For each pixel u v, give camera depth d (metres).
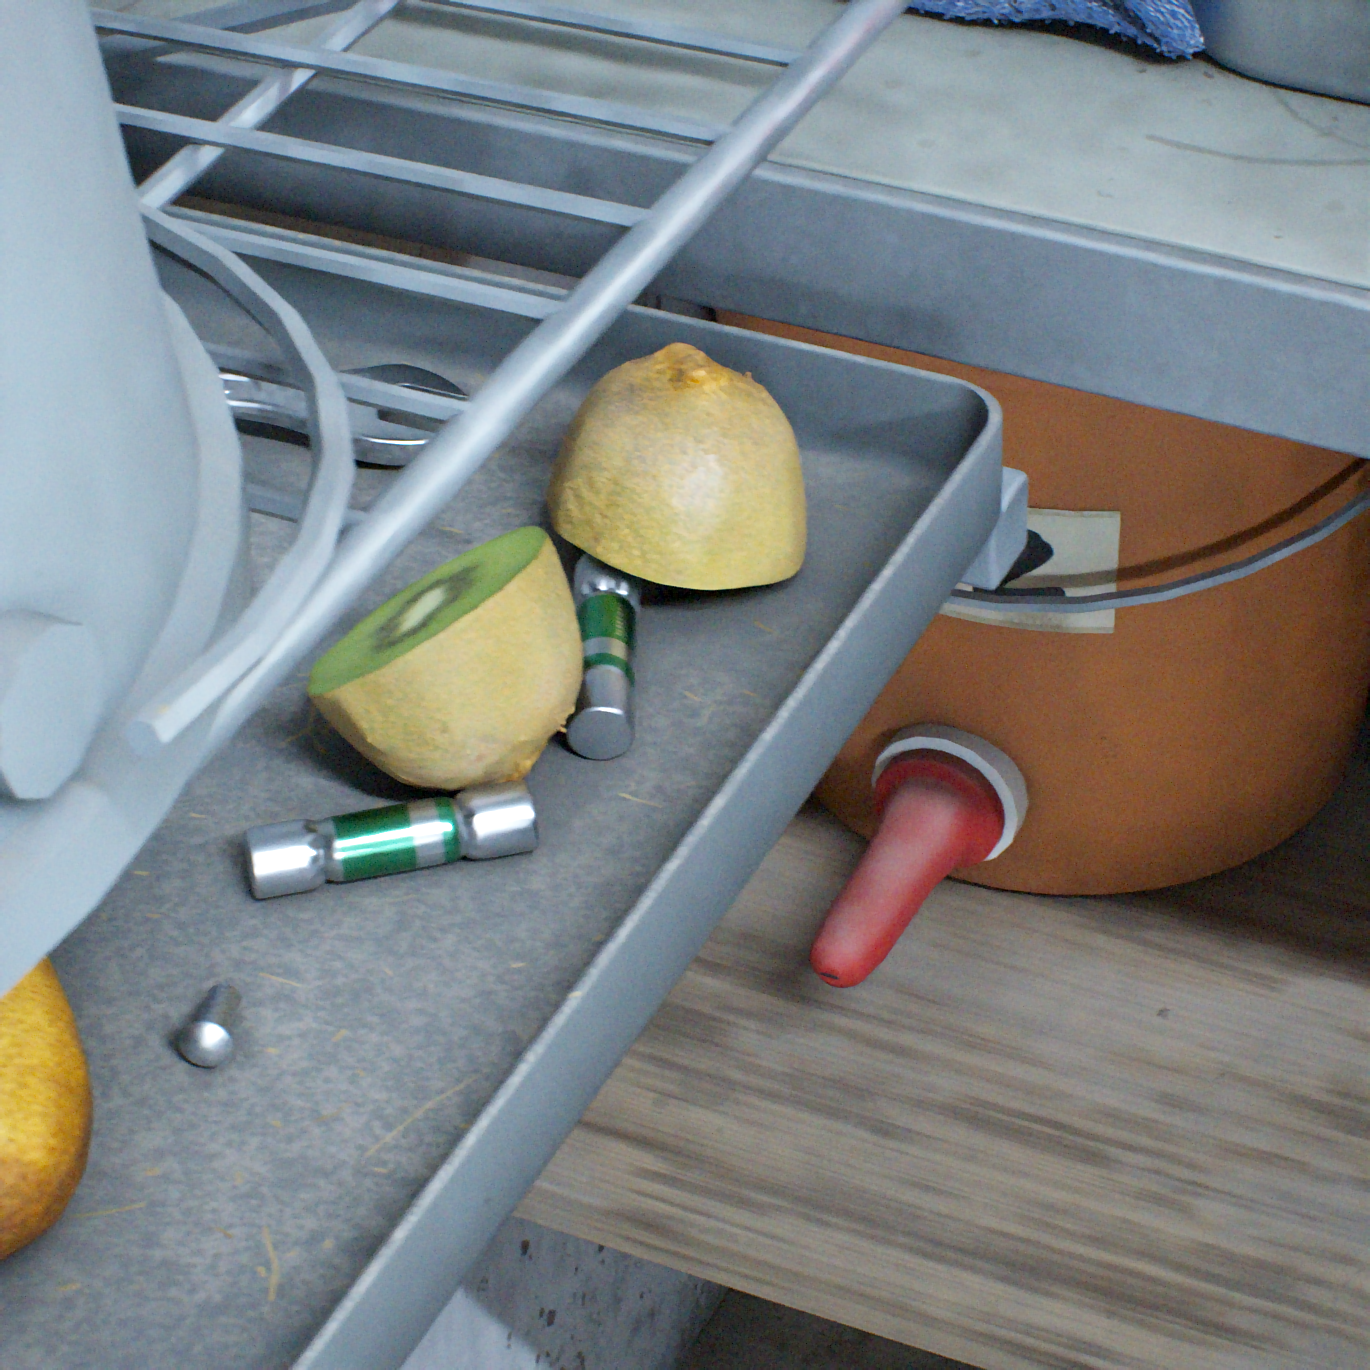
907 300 0.764
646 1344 1.477
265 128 0.820
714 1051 1.133
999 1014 1.140
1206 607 1.093
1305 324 0.720
